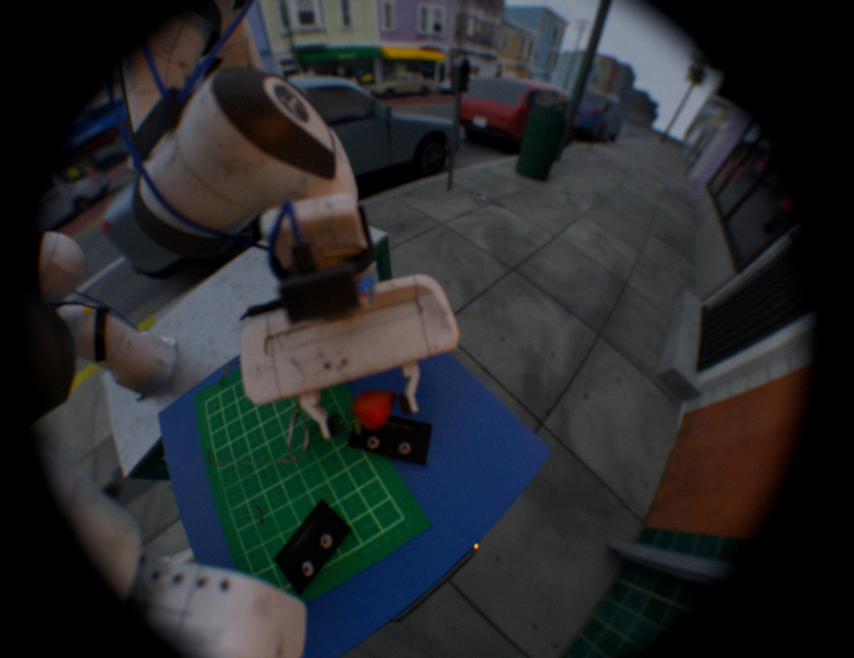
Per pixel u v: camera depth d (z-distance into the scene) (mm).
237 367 288
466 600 713
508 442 242
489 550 834
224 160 102
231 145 97
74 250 193
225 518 182
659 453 1007
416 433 245
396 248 1972
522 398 1250
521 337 1478
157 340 412
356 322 193
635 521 825
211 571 75
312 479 216
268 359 173
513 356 1400
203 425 237
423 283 197
